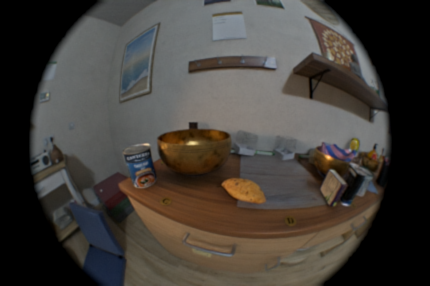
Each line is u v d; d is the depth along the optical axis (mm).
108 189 702
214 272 372
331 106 352
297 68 336
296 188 234
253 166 390
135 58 621
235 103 547
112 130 987
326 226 90
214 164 277
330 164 200
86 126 666
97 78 651
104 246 267
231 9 331
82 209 269
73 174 477
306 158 424
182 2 353
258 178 311
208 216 188
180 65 562
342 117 328
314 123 429
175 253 390
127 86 722
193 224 173
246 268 258
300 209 162
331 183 149
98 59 543
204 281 296
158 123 727
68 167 422
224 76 519
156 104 689
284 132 507
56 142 280
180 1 348
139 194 228
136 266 291
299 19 203
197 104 608
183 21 439
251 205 208
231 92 535
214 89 556
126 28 542
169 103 657
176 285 236
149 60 594
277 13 249
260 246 166
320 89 356
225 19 377
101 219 320
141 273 249
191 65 524
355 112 254
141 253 426
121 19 403
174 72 586
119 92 768
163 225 249
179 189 270
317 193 187
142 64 620
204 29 441
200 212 198
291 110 462
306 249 210
